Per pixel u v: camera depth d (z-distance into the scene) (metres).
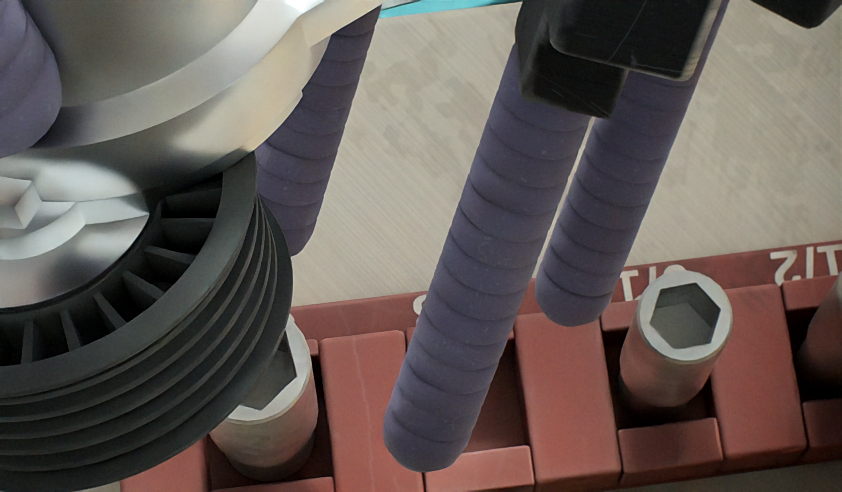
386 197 0.584
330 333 0.567
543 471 0.536
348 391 0.545
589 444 0.537
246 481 0.555
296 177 0.449
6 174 0.277
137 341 0.267
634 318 0.499
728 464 0.540
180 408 0.281
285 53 0.275
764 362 0.542
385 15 1.159
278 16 0.275
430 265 0.577
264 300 0.290
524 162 0.376
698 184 0.580
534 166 0.376
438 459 0.416
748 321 0.545
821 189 0.578
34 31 0.256
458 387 0.405
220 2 0.270
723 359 0.542
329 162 0.451
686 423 0.538
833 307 0.499
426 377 0.406
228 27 0.273
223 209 0.278
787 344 0.543
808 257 0.566
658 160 0.445
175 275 0.279
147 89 0.270
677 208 0.578
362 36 0.433
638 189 0.447
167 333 0.271
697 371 0.498
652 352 0.492
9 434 0.276
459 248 0.392
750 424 0.537
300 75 0.280
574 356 0.545
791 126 0.584
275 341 0.290
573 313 0.466
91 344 0.268
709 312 0.501
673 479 0.551
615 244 0.455
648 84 0.433
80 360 0.267
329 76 0.435
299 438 0.517
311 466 0.556
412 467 0.419
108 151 0.270
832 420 0.536
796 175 0.580
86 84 0.268
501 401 0.558
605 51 0.325
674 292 0.499
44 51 0.260
